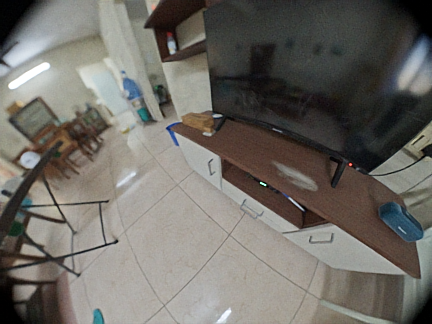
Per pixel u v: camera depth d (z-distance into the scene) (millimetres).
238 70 277
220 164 464
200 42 290
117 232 569
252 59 226
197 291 368
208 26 206
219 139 422
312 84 175
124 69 1406
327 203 201
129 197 776
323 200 209
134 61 1008
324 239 243
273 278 378
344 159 212
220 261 471
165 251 510
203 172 688
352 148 180
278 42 156
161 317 260
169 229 602
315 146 267
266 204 404
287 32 127
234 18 158
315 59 134
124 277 377
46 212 583
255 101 319
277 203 401
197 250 516
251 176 475
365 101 107
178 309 300
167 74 776
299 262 403
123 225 608
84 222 589
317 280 311
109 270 385
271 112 307
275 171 289
